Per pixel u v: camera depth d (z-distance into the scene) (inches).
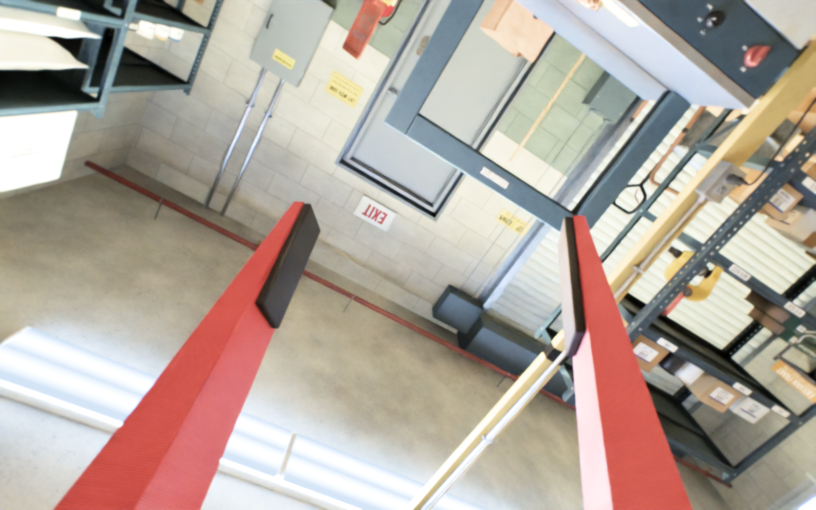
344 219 141.19
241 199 137.17
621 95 121.95
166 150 130.10
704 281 63.35
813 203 54.15
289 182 135.50
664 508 2.25
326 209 139.57
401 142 135.31
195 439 2.86
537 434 133.88
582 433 3.01
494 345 146.31
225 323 3.27
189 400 2.83
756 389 73.09
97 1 61.72
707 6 42.00
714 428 186.22
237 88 123.72
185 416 2.75
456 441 109.65
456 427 114.44
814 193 50.82
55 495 56.37
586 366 3.03
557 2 51.64
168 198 128.73
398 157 137.20
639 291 153.81
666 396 86.33
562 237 3.95
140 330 84.38
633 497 2.29
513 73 128.16
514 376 142.66
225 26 117.22
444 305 146.84
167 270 102.71
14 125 56.90
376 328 133.38
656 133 56.74
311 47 116.83
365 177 136.04
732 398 65.22
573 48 122.57
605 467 2.43
